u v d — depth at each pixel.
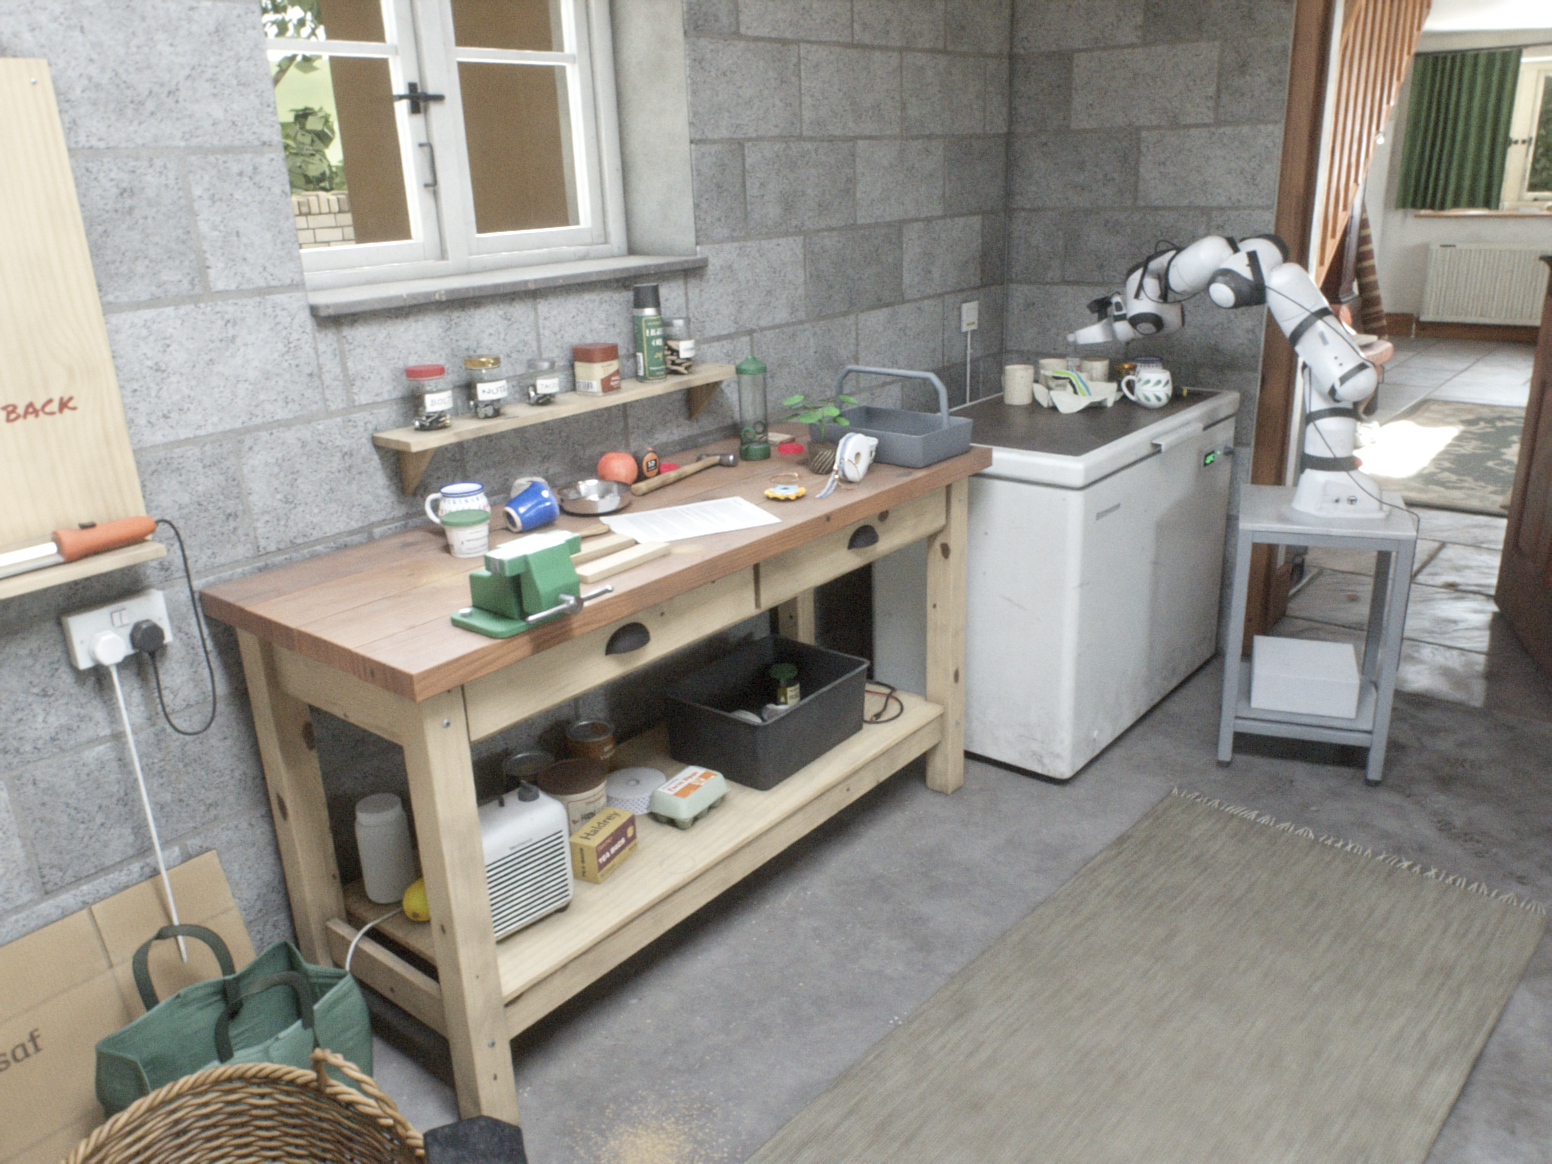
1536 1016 2.191
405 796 2.444
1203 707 3.447
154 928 2.047
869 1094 2.065
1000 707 3.064
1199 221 3.476
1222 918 2.494
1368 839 2.766
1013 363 3.985
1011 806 2.967
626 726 2.912
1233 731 3.299
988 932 2.490
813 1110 2.035
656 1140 1.993
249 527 2.084
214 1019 2.001
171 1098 1.655
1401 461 5.928
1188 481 3.275
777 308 3.063
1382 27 5.680
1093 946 2.424
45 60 1.702
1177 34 3.373
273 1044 1.849
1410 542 2.776
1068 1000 2.270
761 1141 1.982
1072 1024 2.206
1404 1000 2.233
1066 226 3.736
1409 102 9.198
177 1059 1.947
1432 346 9.200
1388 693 2.903
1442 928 2.436
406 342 2.253
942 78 3.438
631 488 2.388
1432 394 7.500
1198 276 2.949
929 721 2.926
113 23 1.778
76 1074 1.942
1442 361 8.569
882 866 2.737
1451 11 7.206
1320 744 3.209
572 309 2.547
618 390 2.549
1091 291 3.744
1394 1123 1.957
